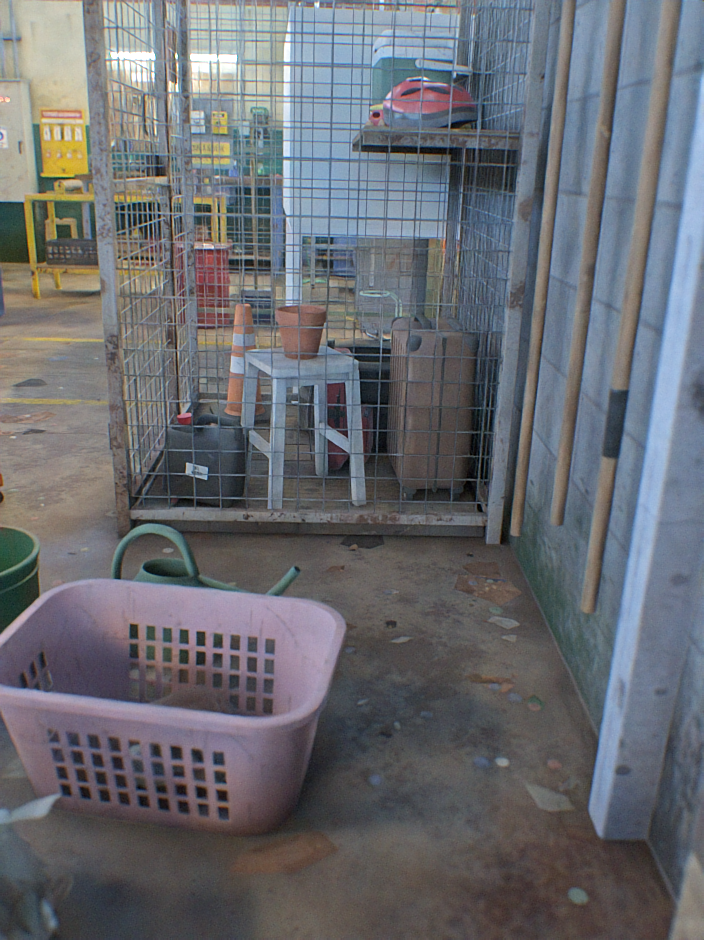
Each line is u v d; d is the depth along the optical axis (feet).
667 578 3.997
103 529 8.202
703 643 3.935
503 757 5.191
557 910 4.113
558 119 5.896
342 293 23.646
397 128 6.937
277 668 5.256
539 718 5.573
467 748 5.263
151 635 5.957
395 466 8.837
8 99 25.853
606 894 4.212
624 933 3.994
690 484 3.832
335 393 9.158
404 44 9.174
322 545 8.010
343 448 8.584
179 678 5.884
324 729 5.401
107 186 6.919
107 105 6.799
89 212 27.854
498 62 9.119
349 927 3.989
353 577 7.408
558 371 6.533
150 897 4.116
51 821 4.569
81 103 26.701
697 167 3.495
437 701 5.721
